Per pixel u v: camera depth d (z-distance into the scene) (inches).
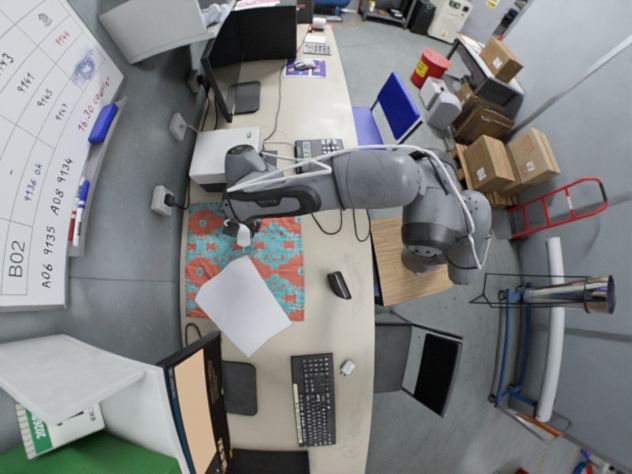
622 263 17.26
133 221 20.37
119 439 7.02
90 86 10.20
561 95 28.18
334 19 87.01
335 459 23.55
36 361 4.49
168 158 27.28
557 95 29.63
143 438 7.38
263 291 29.24
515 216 62.11
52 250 9.05
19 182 5.89
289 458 21.86
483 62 43.96
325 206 15.14
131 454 6.20
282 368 27.20
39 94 5.74
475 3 54.52
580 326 27.69
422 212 12.98
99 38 9.00
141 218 21.90
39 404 2.53
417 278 33.80
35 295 7.05
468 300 57.39
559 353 28.93
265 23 28.73
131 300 19.04
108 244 16.19
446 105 57.55
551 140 38.00
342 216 31.58
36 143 6.68
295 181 14.97
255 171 19.82
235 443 24.04
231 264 29.91
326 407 25.45
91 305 12.99
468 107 57.51
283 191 14.93
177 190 30.67
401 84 34.46
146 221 22.94
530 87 39.37
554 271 35.90
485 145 50.54
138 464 5.65
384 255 34.54
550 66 27.67
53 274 8.97
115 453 5.71
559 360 28.32
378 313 56.94
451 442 45.70
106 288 15.37
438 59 58.29
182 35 13.46
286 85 36.87
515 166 49.44
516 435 42.43
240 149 19.43
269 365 27.26
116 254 17.35
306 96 36.23
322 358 26.85
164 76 21.98
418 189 12.76
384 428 49.03
